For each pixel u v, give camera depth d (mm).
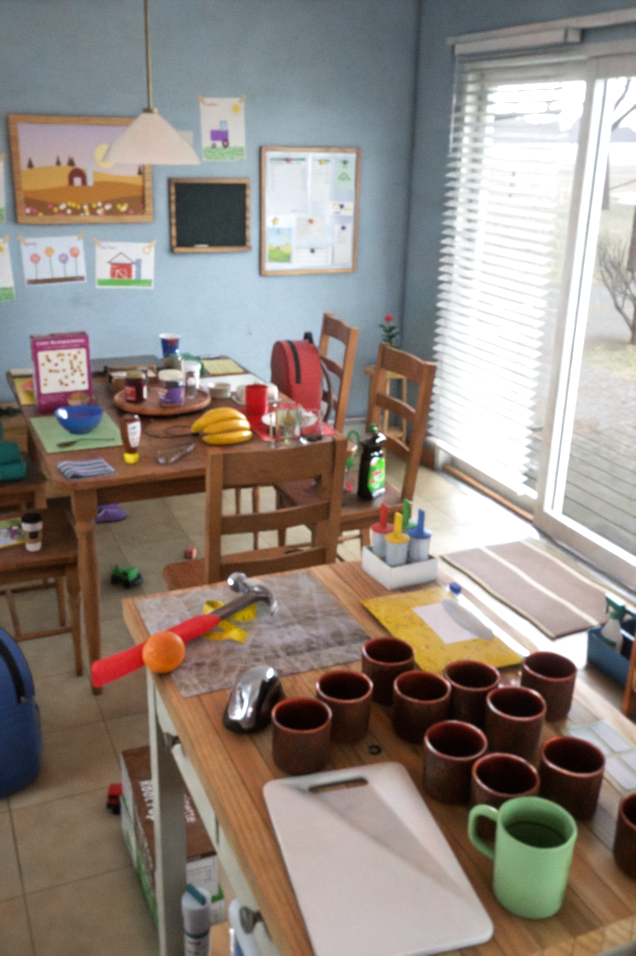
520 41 3715
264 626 1537
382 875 1015
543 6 3689
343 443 2340
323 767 1193
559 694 1289
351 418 5151
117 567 3597
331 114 4533
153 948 2001
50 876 2187
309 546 3585
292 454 2288
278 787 1148
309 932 942
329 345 4953
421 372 3185
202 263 4525
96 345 4452
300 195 4597
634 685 2781
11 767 2409
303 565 2466
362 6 4416
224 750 1228
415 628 1507
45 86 3987
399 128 4698
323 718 1214
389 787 1153
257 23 4250
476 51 3998
